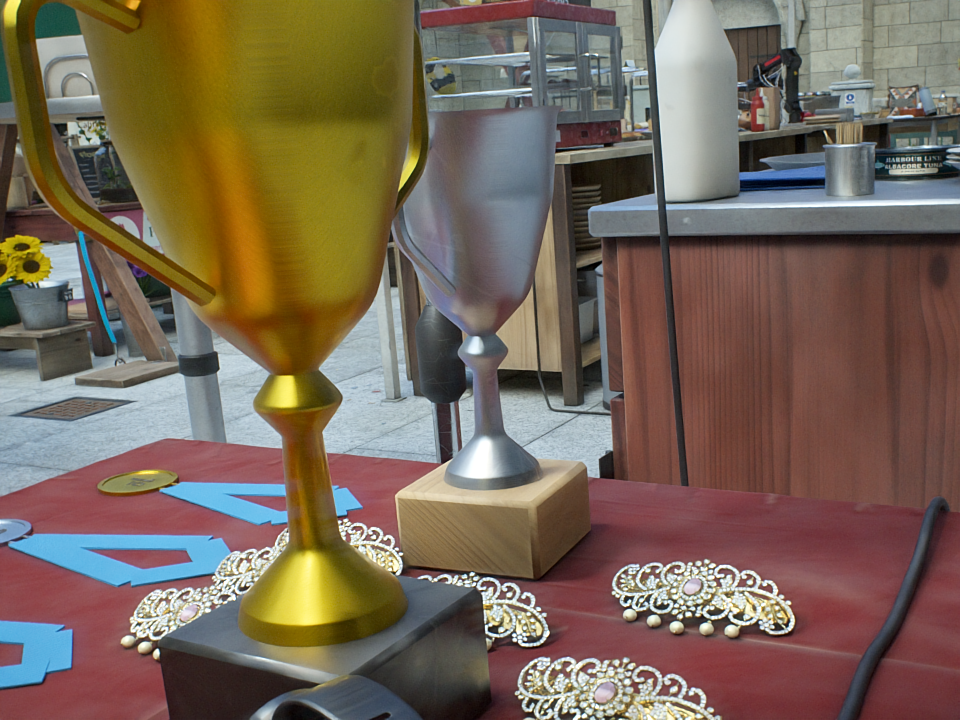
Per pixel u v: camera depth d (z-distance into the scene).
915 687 0.444
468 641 0.429
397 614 0.412
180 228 0.357
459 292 0.554
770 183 1.124
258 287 0.360
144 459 0.833
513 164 0.529
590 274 4.217
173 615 0.523
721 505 0.663
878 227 0.934
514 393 3.955
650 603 0.519
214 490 0.744
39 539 0.667
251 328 0.370
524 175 0.534
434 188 0.530
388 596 0.411
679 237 1.028
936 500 0.613
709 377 1.049
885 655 0.471
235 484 0.754
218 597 0.524
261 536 0.656
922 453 0.979
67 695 0.478
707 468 1.073
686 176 1.015
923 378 0.963
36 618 0.559
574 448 3.247
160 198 0.355
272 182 0.343
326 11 0.332
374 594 0.407
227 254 0.355
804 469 1.030
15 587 0.601
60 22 4.469
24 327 4.698
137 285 4.791
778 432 1.033
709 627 0.495
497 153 0.524
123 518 0.703
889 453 0.992
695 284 1.032
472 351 0.576
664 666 0.473
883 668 0.460
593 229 1.047
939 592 0.528
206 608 0.519
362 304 0.382
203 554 0.630
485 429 0.590
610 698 0.422
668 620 0.515
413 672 0.399
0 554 0.652
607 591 0.551
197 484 0.759
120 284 4.749
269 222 0.349
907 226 0.923
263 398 0.393
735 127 1.047
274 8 0.325
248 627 0.405
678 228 1.011
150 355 4.775
